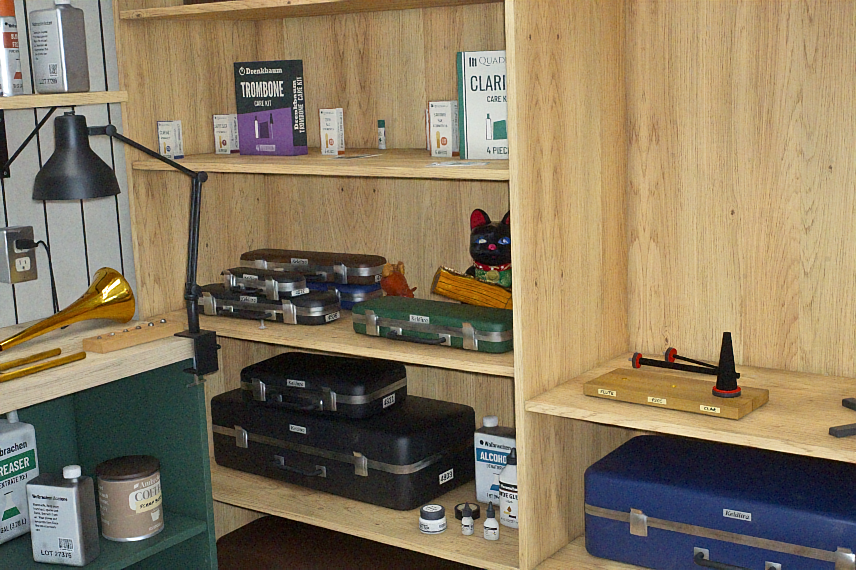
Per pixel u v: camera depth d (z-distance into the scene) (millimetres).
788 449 1871
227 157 2663
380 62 2733
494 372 2178
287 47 2891
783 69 2194
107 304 2418
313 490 2680
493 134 2313
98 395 2577
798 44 2170
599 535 2238
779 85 2203
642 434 2500
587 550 2268
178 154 2669
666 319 2421
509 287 2511
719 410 1999
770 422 1969
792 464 2231
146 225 2710
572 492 2329
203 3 2611
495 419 2531
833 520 1981
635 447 2363
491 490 2536
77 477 2225
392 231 2798
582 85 2236
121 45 2613
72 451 2644
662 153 2363
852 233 2172
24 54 2494
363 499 2583
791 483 2133
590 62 2255
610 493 2209
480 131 2324
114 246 2726
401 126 2730
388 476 2524
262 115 2663
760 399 2049
